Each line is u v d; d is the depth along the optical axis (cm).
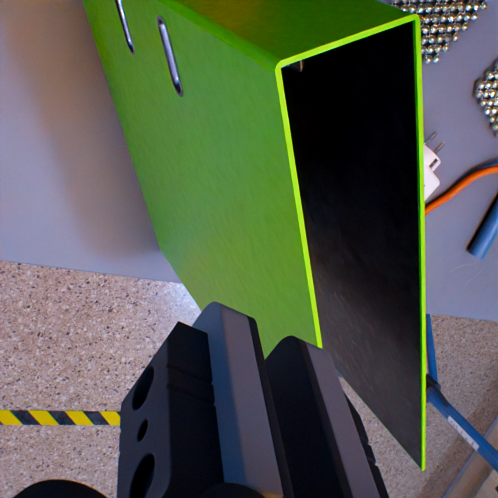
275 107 22.9
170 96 35.6
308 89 33.3
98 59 51.0
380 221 32.0
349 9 24.4
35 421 172.4
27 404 168.6
